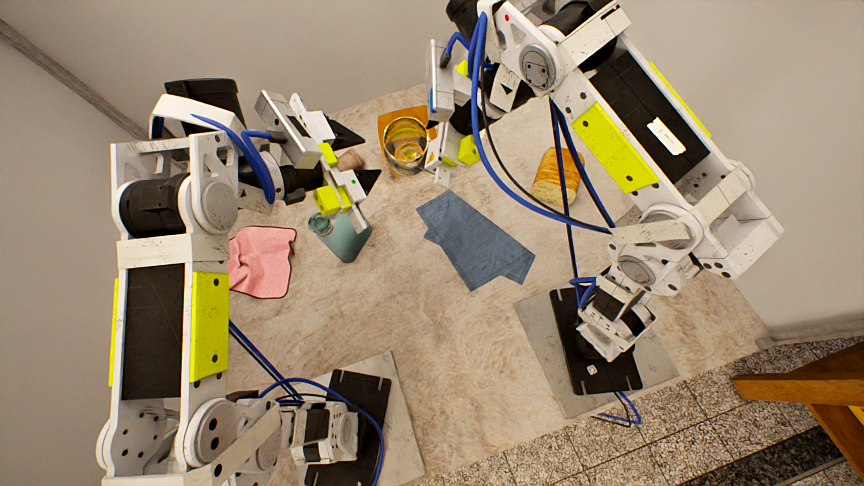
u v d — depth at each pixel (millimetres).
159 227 267
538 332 695
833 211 497
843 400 898
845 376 896
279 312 788
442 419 664
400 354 721
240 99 882
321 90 938
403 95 1018
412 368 708
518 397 665
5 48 610
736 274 270
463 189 866
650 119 281
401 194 880
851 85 433
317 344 749
